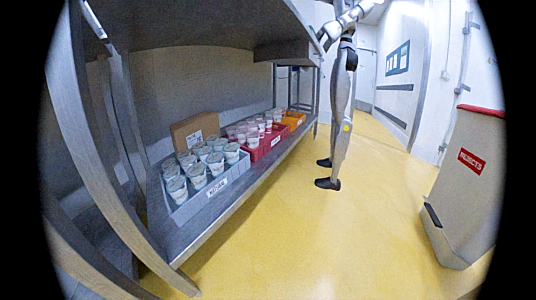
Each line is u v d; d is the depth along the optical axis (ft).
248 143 1.790
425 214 0.957
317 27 4.817
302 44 2.319
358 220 1.642
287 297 0.936
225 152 1.412
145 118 1.428
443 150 1.817
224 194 1.232
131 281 0.257
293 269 1.222
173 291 0.722
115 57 0.604
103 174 0.176
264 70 4.511
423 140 2.781
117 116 0.880
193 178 1.000
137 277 0.334
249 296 0.941
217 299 0.843
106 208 0.179
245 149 1.724
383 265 0.878
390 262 0.853
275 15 1.348
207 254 1.291
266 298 0.934
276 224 1.824
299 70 5.027
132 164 1.262
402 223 1.224
